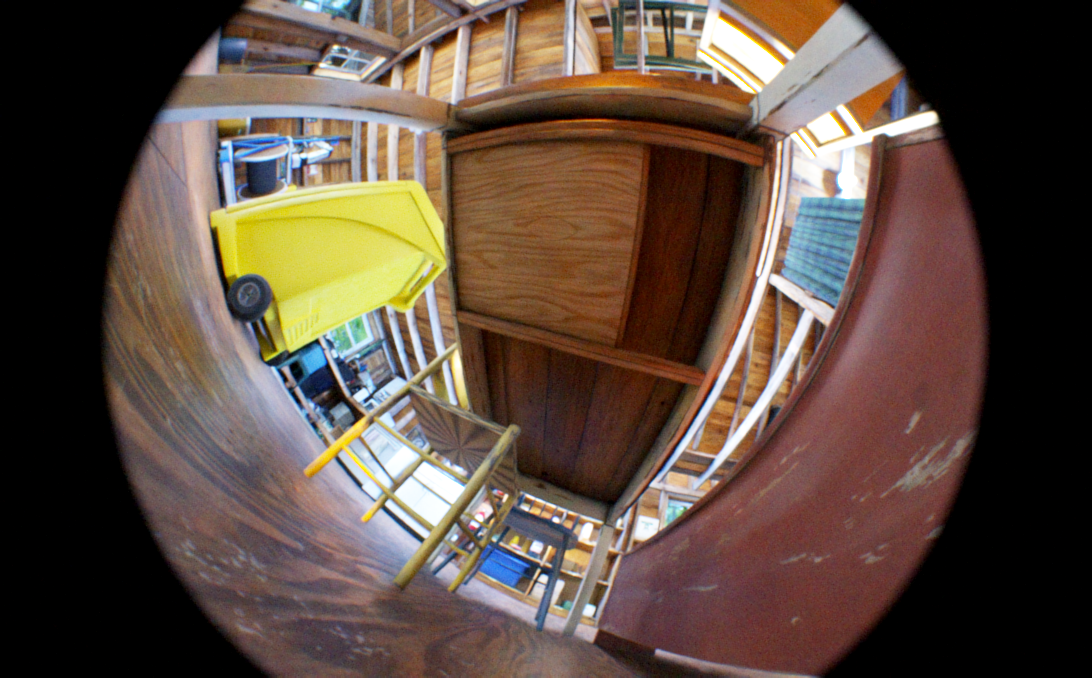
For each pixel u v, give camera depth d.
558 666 0.153
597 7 0.999
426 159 2.259
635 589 0.467
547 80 0.399
